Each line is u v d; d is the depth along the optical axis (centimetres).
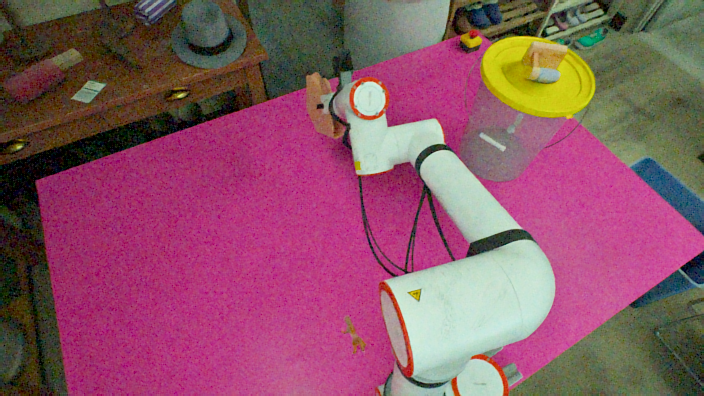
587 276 117.6
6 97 127.0
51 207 121.2
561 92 106.2
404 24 162.6
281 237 119.6
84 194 124.2
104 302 106.5
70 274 110.2
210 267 113.4
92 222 119.1
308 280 112.7
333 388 98.0
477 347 43.9
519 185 134.5
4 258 165.0
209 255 115.3
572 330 108.7
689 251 123.9
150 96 139.3
